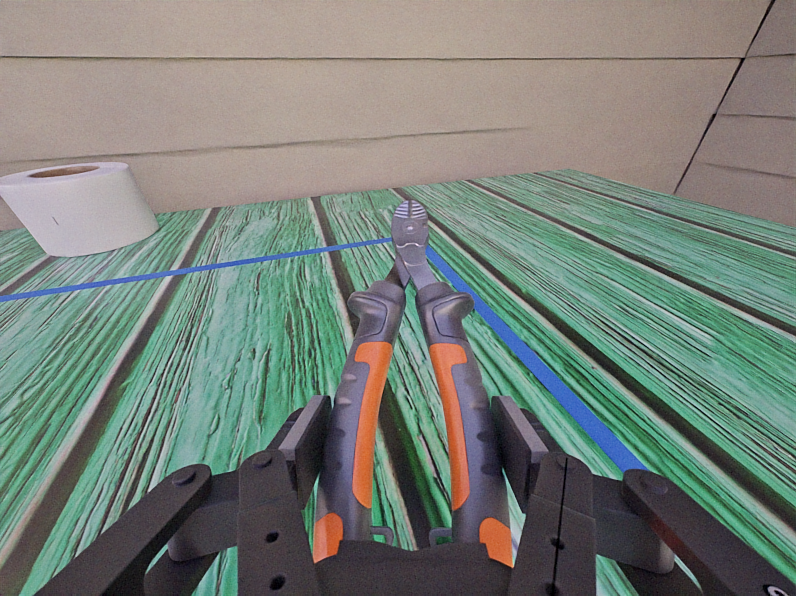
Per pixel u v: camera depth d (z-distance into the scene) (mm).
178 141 620
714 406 221
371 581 55
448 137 800
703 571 56
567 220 530
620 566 77
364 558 59
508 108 805
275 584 51
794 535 158
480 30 687
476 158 855
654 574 72
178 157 639
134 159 618
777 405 221
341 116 690
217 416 223
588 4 733
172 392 242
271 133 664
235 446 204
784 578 53
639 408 221
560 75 805
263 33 574
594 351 269
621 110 920
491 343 280
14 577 151
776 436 202
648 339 280
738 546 59
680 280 362
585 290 349
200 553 77
